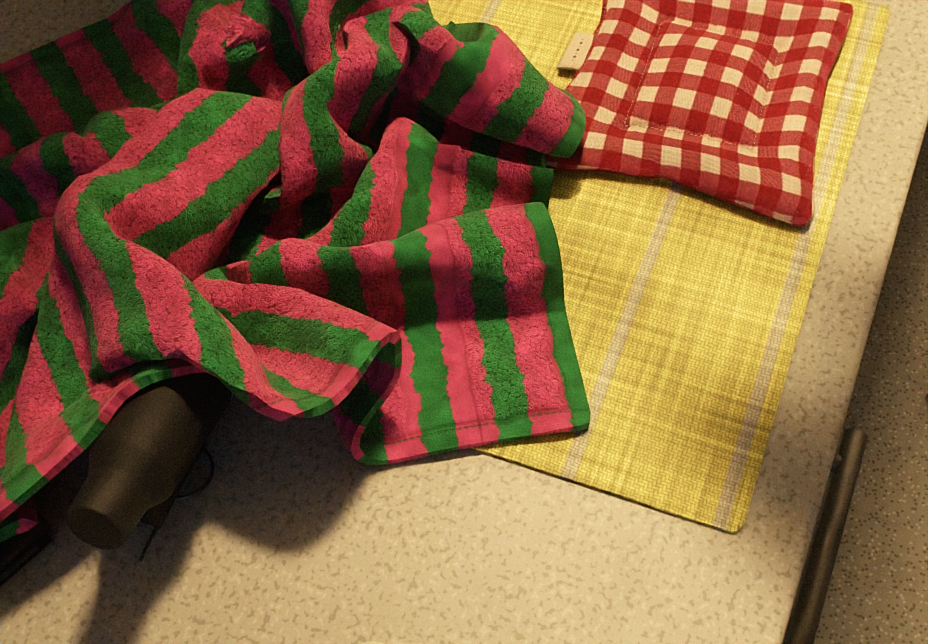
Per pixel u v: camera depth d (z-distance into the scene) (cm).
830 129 56.9
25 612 46.0
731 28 60.0
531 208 50.9
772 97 57.4
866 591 136.5
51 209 53.1
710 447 48.1
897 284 159.1
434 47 52.4
